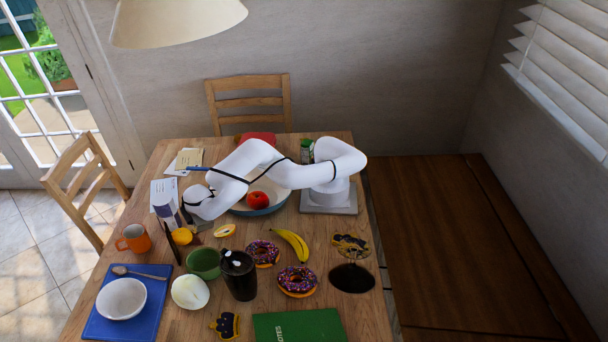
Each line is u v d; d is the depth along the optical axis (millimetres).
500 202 1539
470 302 1243
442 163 1788
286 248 1224
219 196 1073
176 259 1230
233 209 1404
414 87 1873
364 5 1662
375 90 1926
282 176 1061
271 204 1384
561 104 1029
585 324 1123
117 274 1266
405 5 1629
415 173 1771
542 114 1318
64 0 1924
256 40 1872
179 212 1469
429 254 1416
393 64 1815
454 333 1177
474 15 1601
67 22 2025
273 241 1258
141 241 1294
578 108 995
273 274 1154
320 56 1862
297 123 2161
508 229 1432
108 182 2892
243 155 1075
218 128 2146
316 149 1207
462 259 1372
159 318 1107
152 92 2219
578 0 1027
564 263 1230
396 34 1718
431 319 1225
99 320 1143
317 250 1192
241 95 2109
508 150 1550
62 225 2683
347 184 1284
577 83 996
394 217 1589
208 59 1998
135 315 1094
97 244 1781
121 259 1333
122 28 787
